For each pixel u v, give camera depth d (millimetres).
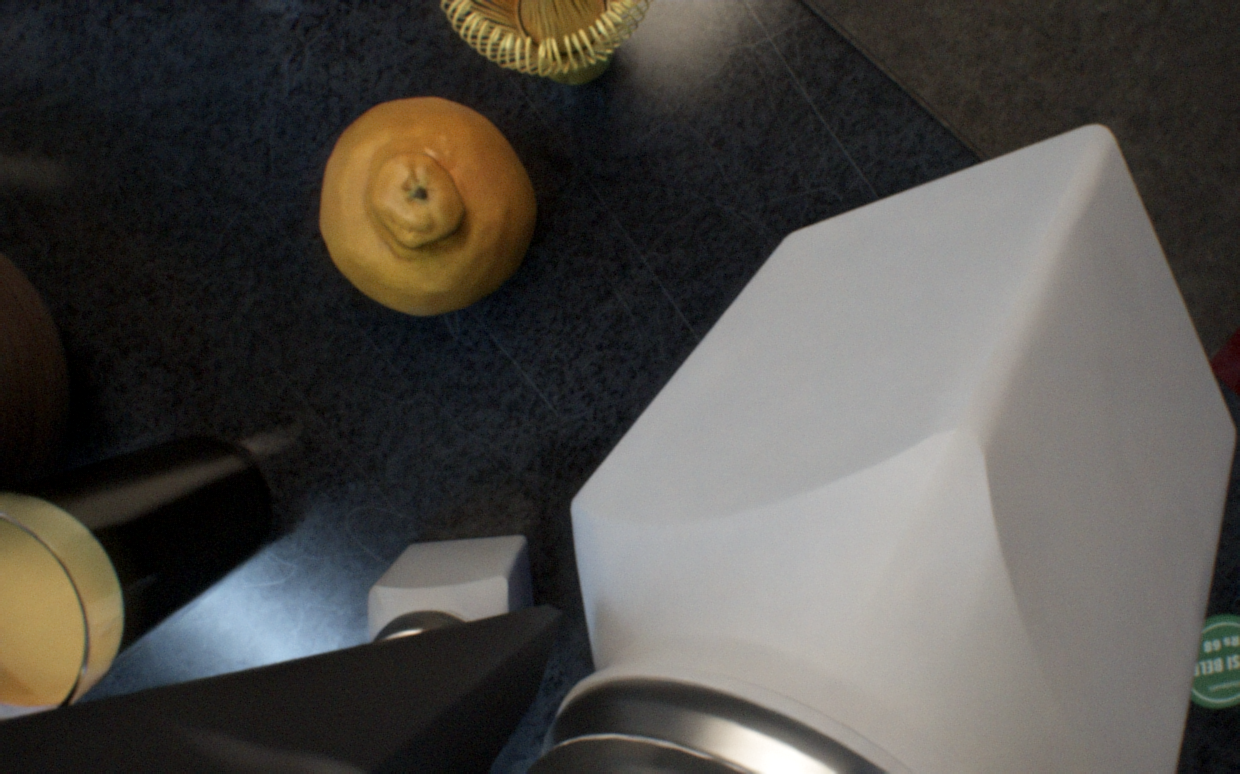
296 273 382
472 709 75
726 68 375
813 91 376
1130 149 1389
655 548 88
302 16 372
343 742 60
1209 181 1395
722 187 380
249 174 378
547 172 379
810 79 375
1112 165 109
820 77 375
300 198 379
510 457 391
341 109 375
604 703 77
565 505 393
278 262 382
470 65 374
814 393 94
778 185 380
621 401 389
